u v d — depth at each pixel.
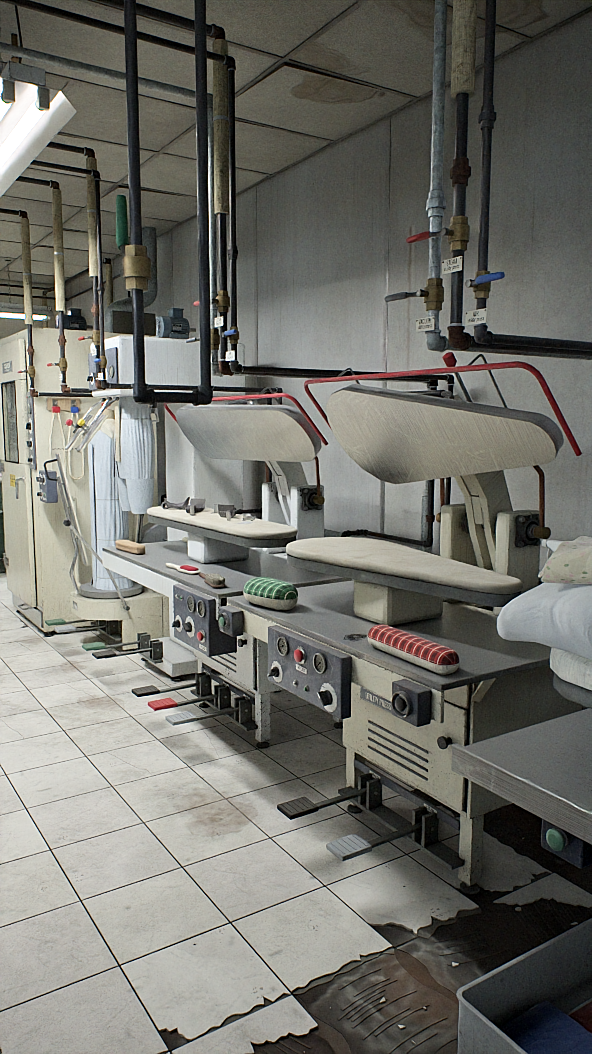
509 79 2.919
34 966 2.028
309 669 2.253
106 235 5.712
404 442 2.550
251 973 2.002
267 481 3.868
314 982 1.976
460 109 1.666
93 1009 1.879
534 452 2.117
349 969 2.023
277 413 3.069
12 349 5.153
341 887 2.374
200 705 3.885
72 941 2.126
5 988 1.949
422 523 3.368
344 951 2.085
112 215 5.148
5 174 3.152
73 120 3.540
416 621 2.417
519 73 2.878
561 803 1.336
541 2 2.537
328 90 3.181
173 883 2.394
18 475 5.266
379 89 3.218
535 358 2.910
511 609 1.594
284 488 3.650
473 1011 1.647
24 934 2.155
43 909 2.267
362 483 3.864
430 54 2.879
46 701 3.966
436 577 2.154
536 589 1.624
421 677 1.895
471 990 1.721
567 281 2.767
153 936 2.147
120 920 2.216
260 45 2.852
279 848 2.592
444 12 1.699
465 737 2.266
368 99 3.279
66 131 3.691
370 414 2.584
